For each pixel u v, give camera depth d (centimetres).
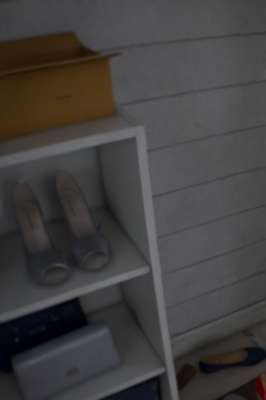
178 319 159.3
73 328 114.2
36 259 91.2
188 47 116.4
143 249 99.4
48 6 93.0
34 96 75.7
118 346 120.5
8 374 109.7
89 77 80.0
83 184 112.7
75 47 91.0
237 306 173.3
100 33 102.3
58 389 105.2
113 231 109.1
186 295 156.3
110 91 83.6
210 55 120.9
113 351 111.3
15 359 96.6
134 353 118.7
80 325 115.2
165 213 136.5
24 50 86.9
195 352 168.6
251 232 159.8
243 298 173.1
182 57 116.8
